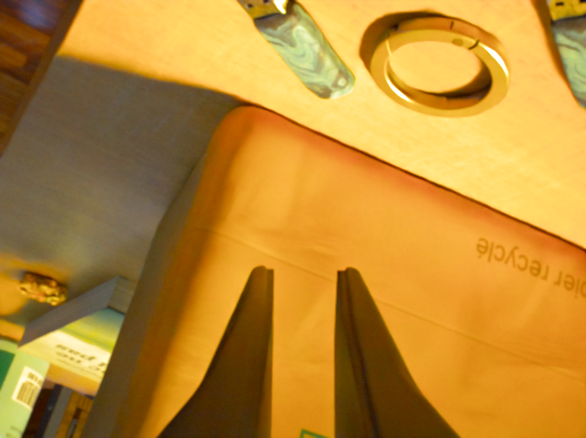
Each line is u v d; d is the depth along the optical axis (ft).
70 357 2.051
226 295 0.911
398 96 0.900
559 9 0.728
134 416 0.842
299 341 0.927
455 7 0.790
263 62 0.939
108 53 1.002
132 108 1.097
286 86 0.968
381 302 0.977
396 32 0.819
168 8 0.900
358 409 0.305
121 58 1.004
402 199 1.031
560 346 1.038
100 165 1.264
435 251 1.026
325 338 0.938
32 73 7.039
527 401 0.995
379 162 1.047
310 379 0.916
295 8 0.826
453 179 1.048
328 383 0.921
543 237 1.088
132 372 0.883
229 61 0.954
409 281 1.000
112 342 1.837
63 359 2.087
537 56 0.819
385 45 0.834
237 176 0.964
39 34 6.514
